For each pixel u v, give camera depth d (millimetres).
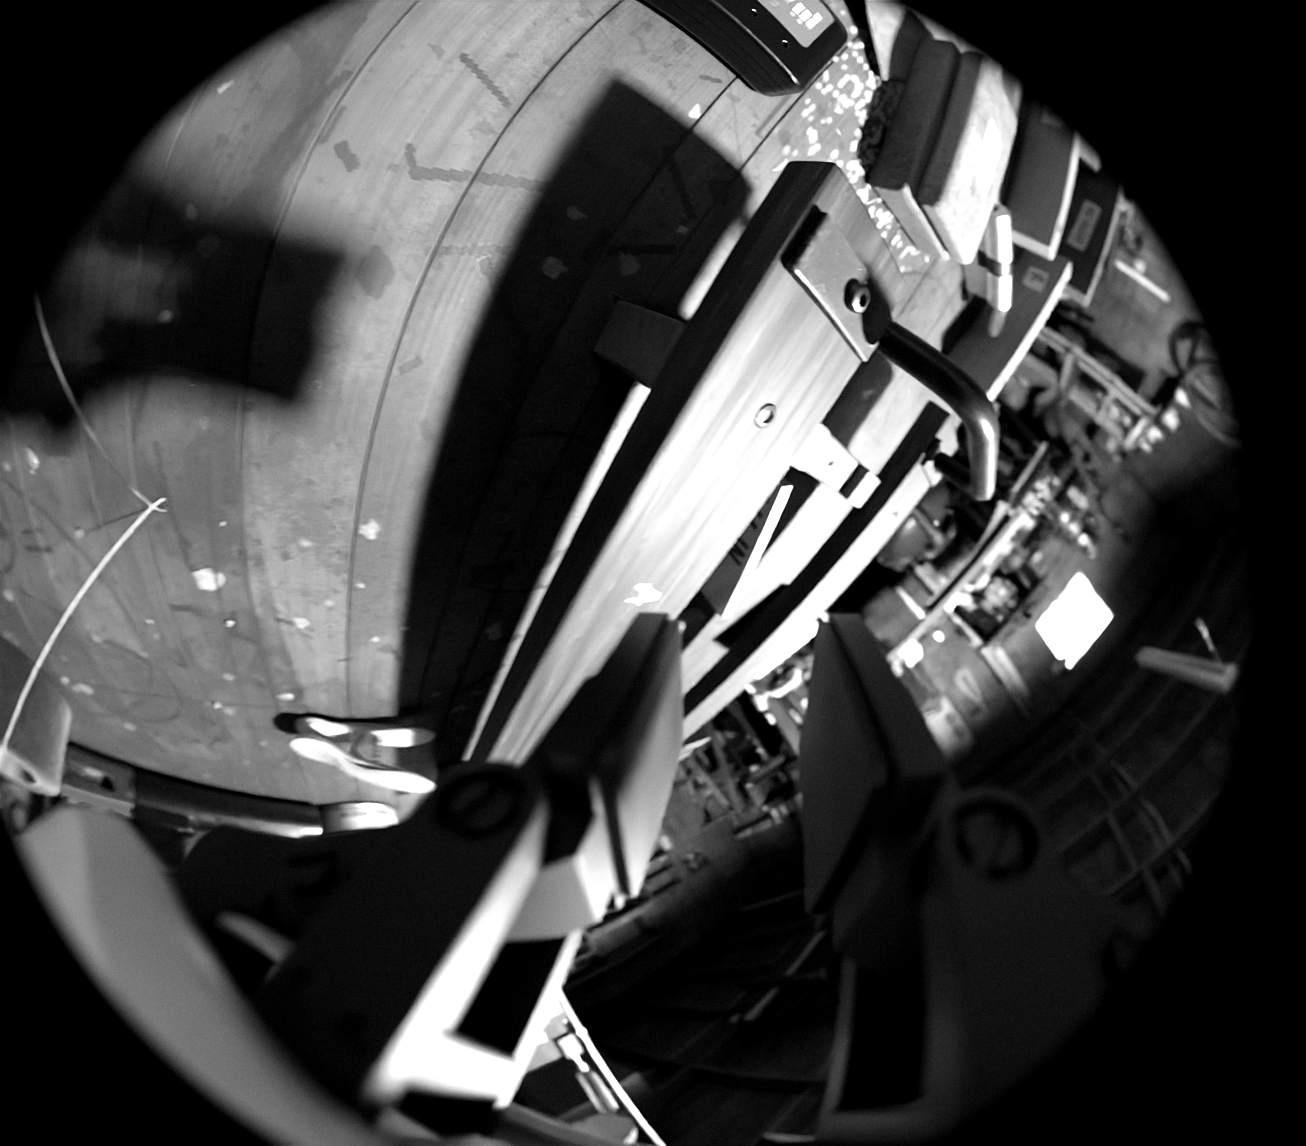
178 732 121
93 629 60
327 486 97
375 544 121
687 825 4361
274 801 211
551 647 122
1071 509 1075
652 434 84
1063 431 1763
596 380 114
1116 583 1398
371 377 82
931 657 3016
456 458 114
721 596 206
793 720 2281
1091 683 1580
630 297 96
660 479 89
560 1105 581
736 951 2661
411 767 265
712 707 282
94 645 63
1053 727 1858
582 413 122
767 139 59
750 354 71
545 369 104
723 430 85
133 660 82
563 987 2060
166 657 94
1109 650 1429
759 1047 1024
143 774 112
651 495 91
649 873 3593
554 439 125
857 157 63
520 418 114
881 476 162
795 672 1580
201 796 149
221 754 151
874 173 66
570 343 101
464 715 236
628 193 69
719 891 3738
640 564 110
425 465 110
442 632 170
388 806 307
